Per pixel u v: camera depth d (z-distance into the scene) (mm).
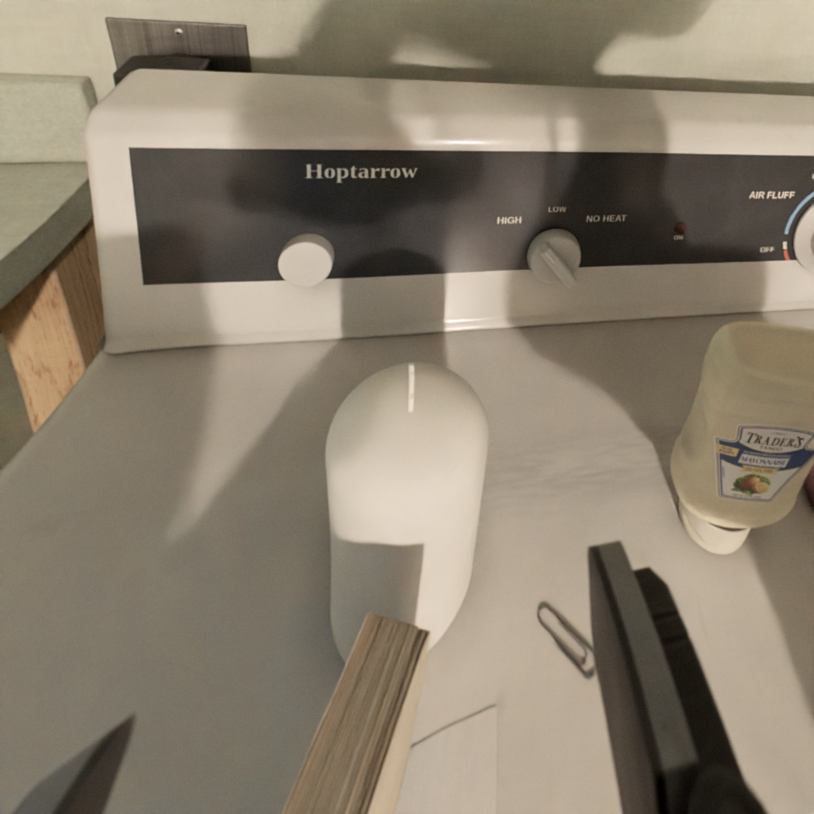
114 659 283
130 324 386
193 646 282
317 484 334
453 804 258
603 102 464
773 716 289
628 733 96
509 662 282
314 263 391
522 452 369
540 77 628
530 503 342
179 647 282
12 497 327
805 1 652
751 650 302
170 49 531
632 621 102
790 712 291
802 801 278
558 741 269
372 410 245
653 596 111
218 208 378
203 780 262
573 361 435
